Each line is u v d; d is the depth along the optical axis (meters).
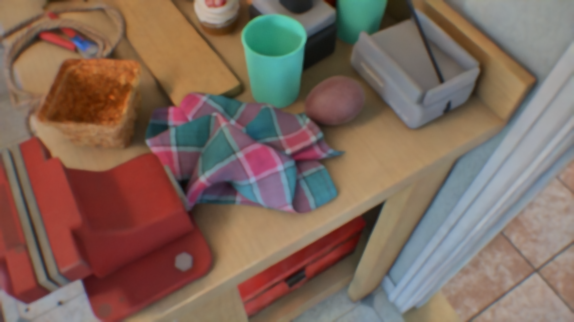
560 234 1.431
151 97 0.592
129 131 0.536
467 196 0.743
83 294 1.311
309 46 0.580
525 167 0.612
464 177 0.755
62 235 0.350
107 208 0.407
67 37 0.654
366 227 1.256
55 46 0.644
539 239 1.421
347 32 0.633
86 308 1.289
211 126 0.526
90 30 0.652
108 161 0.536
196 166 0.501
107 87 0.563
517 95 0.535
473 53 0.568
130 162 0.450
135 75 0.535
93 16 0.680
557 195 1.511
